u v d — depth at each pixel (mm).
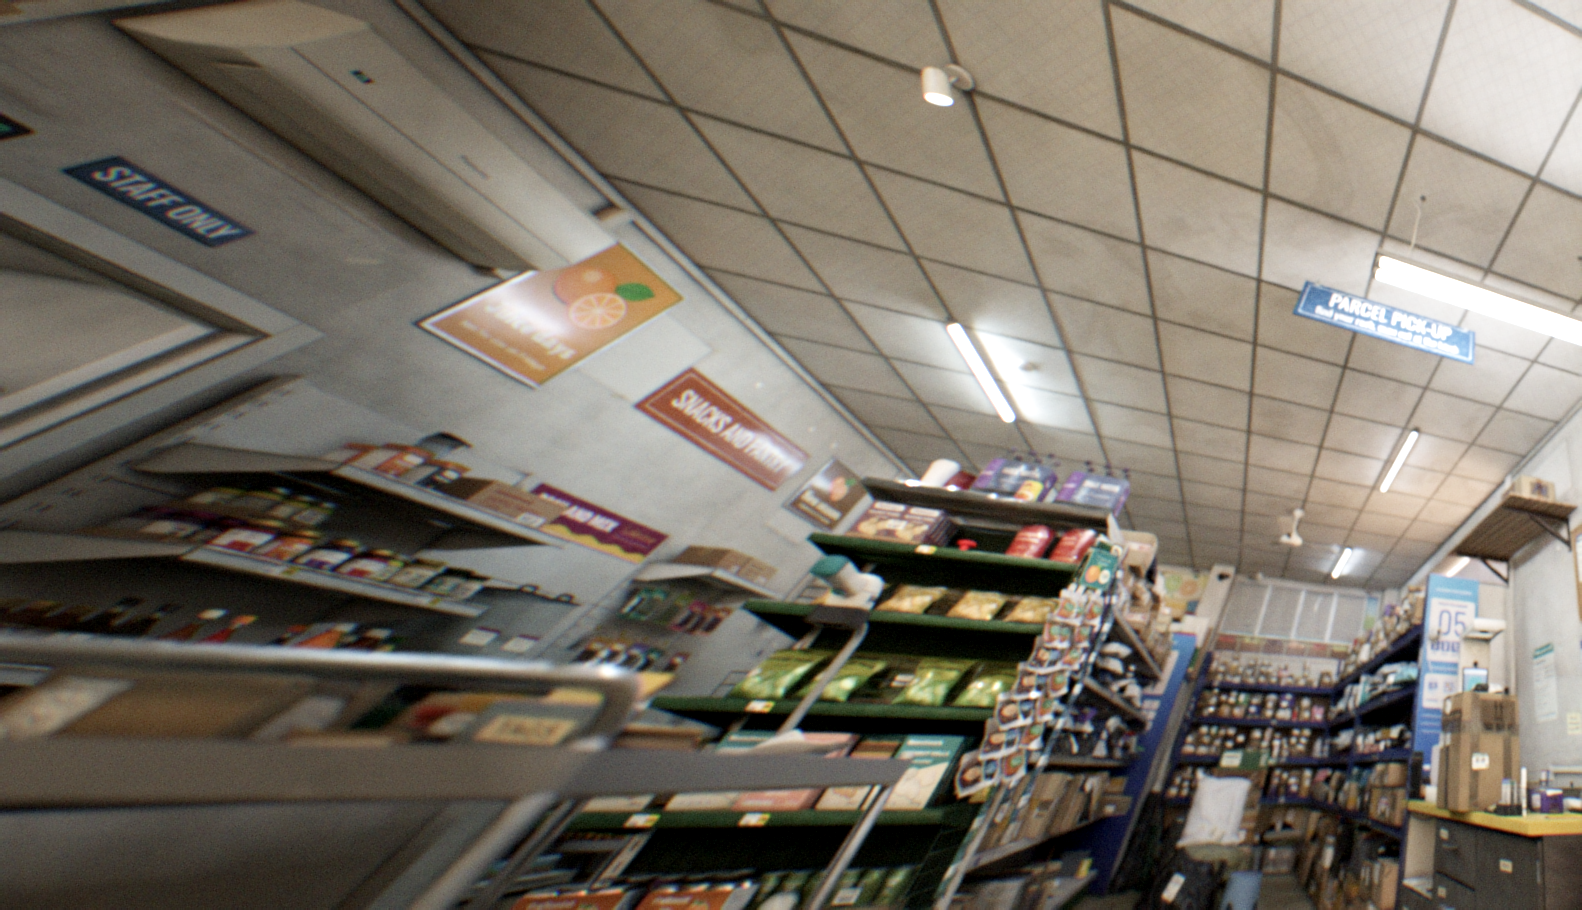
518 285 2235
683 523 3093
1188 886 3456
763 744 835
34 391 1509
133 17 1449
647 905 1409
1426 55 1937
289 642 1917
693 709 1602
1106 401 3790
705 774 618
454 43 1921
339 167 1763
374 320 1934
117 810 549
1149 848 4588
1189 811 4410
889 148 2253
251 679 469
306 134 1671
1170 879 3463
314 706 489
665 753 568
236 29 1522
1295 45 1916
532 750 487
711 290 2888
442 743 502
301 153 1721
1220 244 2645
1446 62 1956
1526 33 1876
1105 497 2542
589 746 504
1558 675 3055
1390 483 4818
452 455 2162
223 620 1786
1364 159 2269
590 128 2197
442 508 1952
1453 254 2679
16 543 1438
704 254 2736
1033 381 3604
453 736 490
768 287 2920
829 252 2716
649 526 2935
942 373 3543
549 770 485
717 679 3550
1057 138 2209
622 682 518
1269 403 3788
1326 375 3512
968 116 2139
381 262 1915
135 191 1507
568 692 555
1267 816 5654
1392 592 7540
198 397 1671
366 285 1899
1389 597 7479
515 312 2248
